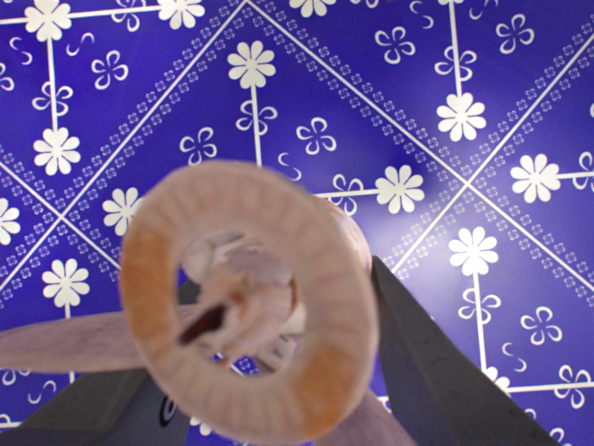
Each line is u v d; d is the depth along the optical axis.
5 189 0.208
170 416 0.089
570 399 0.199
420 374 0.079
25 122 0.208
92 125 0.207
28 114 0.208
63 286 0.206
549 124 0.202
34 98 0.208
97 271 0.206
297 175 0.204
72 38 0.209
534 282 0.201
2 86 0.209
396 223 0.203
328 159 0.204
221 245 0.052
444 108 0.203
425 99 0.204
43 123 0.208
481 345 0.201
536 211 0.201
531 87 0.203
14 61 0.209
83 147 0.207
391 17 0.205
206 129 0.206
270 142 0.205
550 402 0.199
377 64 0.205
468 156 0.203
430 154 0.203
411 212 0.203
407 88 0.204
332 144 0.204
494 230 0.202
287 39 0.206
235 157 0.205
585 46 0.202
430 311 0.201
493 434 0.066
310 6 0.206
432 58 0.204
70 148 0.207
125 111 0.207
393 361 0.096
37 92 0.208
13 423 0.205
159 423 0.085
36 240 0.207
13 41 0.209
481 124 0.203
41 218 0.207
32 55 0.209
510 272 0.201
